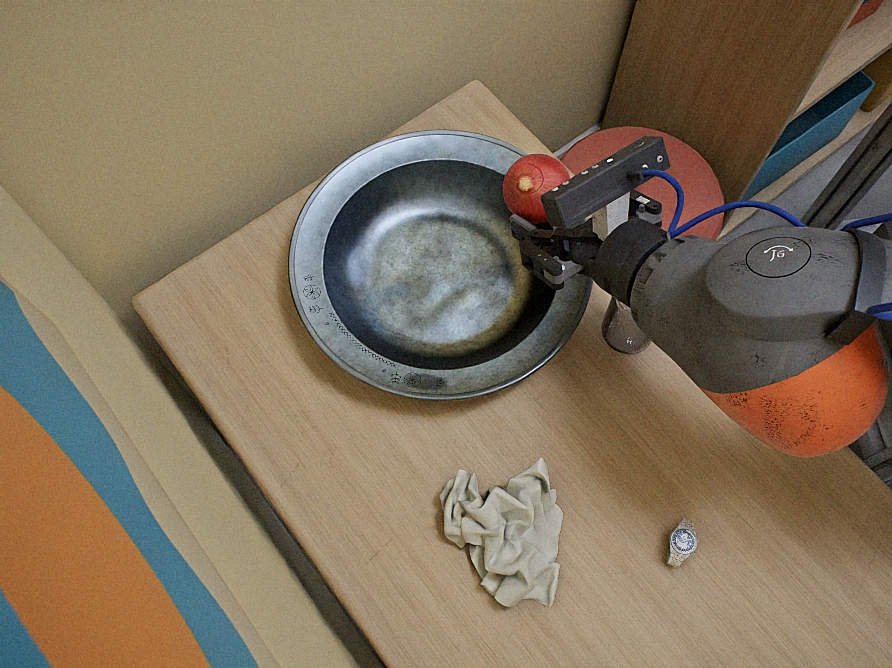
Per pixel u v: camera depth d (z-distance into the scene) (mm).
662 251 679
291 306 906
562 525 813
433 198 948
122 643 174
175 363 884
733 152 1260
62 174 784
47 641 140
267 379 873
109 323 820
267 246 936
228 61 813
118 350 723
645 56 1295
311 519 815
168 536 297
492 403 862
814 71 1043
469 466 836
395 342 876
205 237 1009
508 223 933
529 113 1323
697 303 628
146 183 869
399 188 937
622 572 795
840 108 1420
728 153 1271
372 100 1018
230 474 954
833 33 985
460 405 862
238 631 298
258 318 901
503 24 1079
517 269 919
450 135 935
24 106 700
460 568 796
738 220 1505
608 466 836
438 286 909
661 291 663
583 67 1323
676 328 650
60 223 831
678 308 647
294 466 836
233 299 910
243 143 921
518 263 921
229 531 588
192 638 231
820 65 1033
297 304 849
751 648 768
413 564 798
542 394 866
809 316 549
